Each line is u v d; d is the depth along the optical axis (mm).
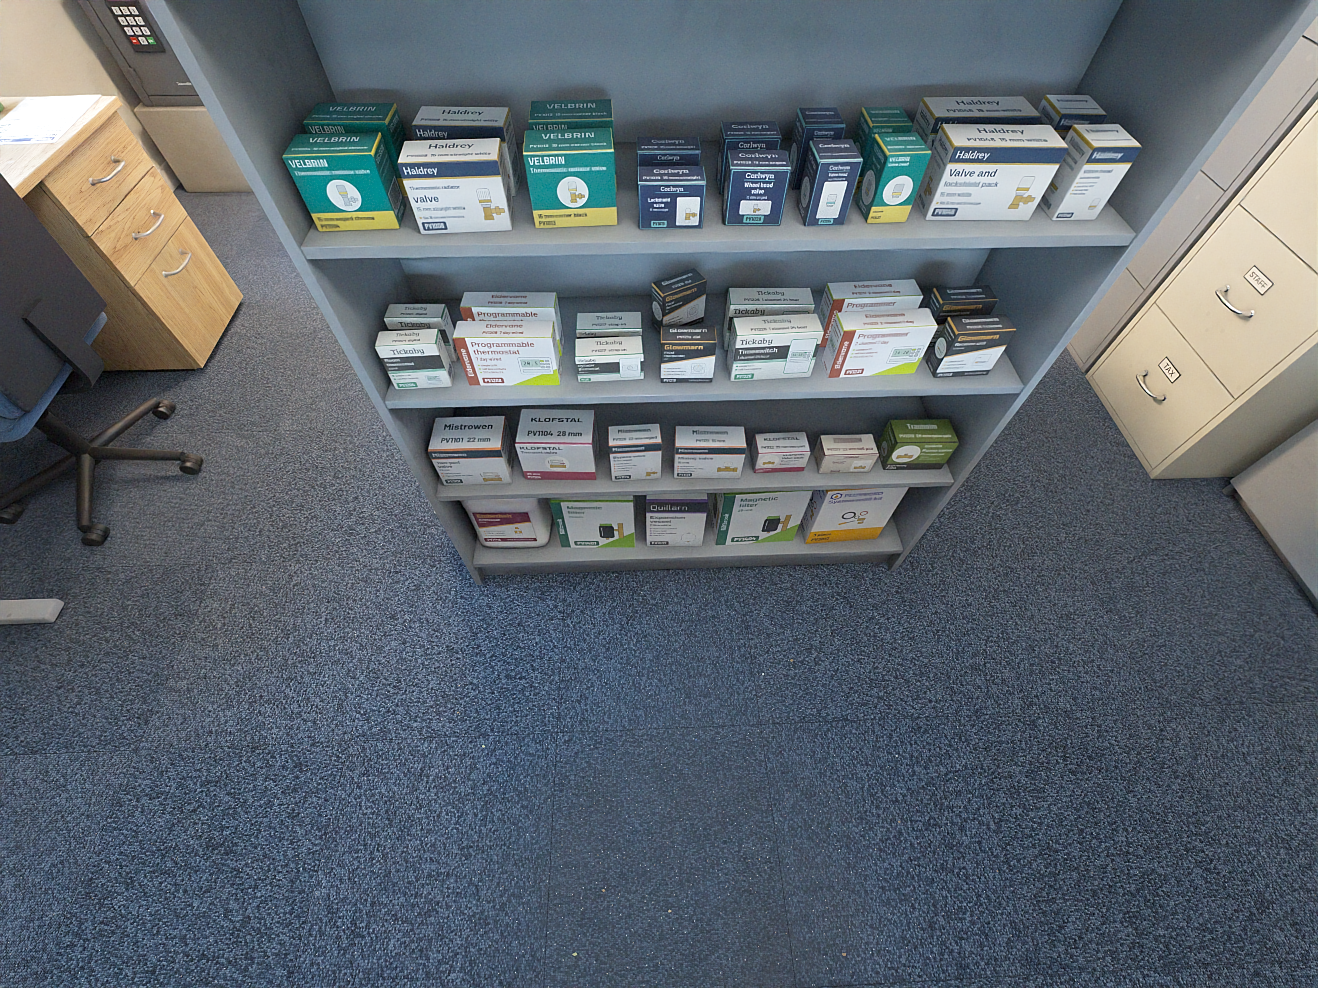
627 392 1052
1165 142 774
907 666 1519
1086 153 771
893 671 1511
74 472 1849
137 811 1315
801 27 844
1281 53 642
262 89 715
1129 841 1299
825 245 816
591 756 1389
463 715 1440
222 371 2110
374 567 1668
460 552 1482
